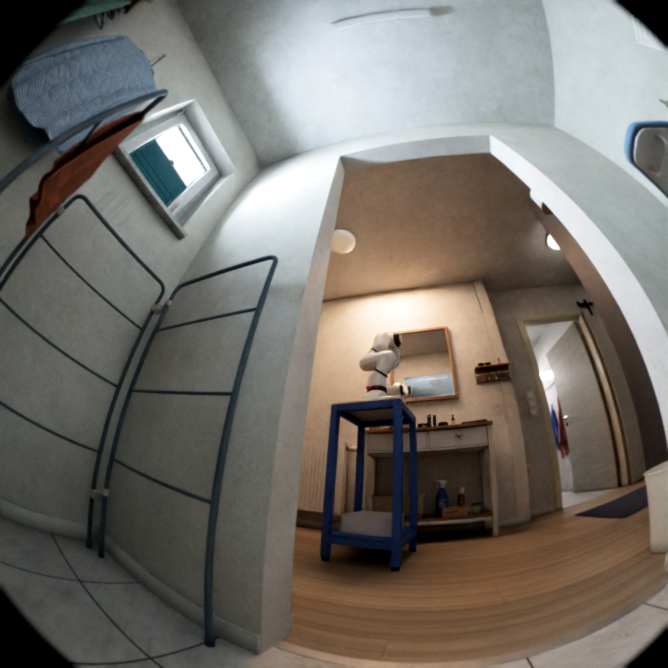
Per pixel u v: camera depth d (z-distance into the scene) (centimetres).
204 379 62.1
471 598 45.5
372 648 26.8
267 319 67.0
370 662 21.5
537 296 256.9
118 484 50.4
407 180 180.1
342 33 83.5
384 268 265.5
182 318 82.0
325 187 106.8
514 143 96.4
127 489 48.8
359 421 161.1
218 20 60.9
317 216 91.5
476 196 183.1
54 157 31.1
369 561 95.0
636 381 67.8
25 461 25.6
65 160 19.5
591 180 65.7
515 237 211.2
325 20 74.2
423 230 220.8
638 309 40.6
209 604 25.1
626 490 104.8
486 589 49.1
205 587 27.1
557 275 241.7
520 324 245.4
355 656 23.9
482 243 224.3
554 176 71.7
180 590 30.8
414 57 95.5
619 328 80.4
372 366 163.0
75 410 48.6
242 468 45.8
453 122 133.2
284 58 98.2
